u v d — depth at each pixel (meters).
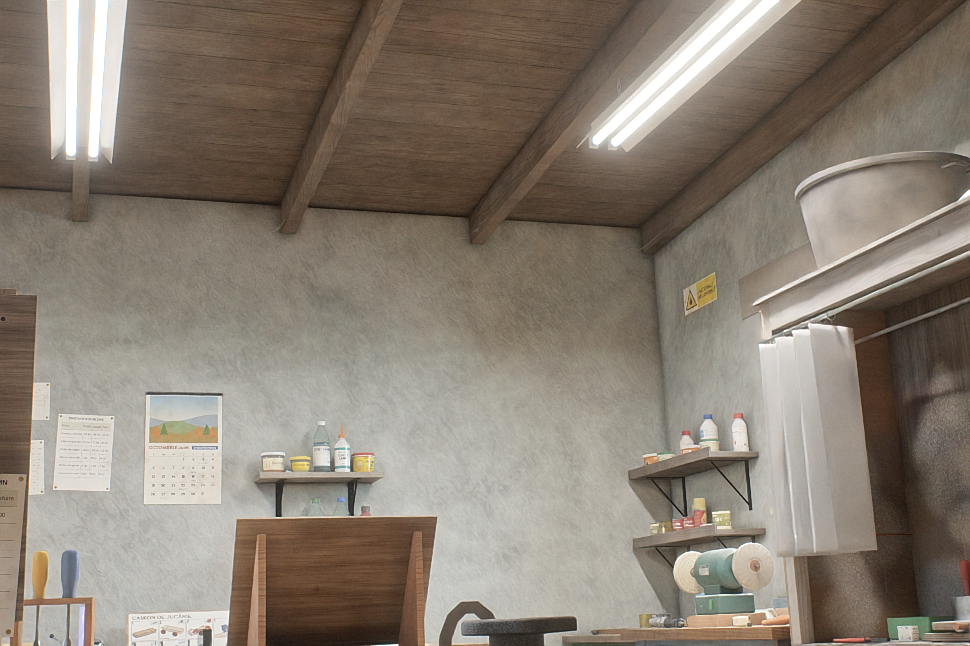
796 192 3.688
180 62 4.219
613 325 5.780
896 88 4.201
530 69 4.415
